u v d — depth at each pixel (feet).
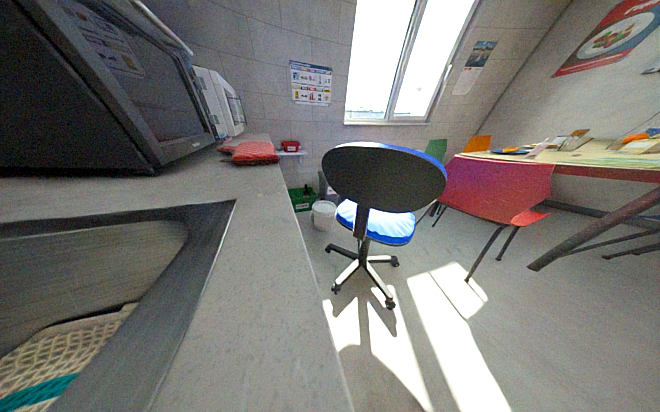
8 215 0.614
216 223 0.569
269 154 1.325
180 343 0.288
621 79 6.039
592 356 2.900
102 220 0.581
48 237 0.530
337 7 4.316
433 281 3.578
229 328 0.302
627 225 6.105
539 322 3.158
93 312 0.671
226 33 3.873
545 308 3.384
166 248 0.639
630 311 3.597
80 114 0.780
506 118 7.670
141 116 0.887
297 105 4.957
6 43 0.692
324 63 4.704
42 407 0.597
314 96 4.995
